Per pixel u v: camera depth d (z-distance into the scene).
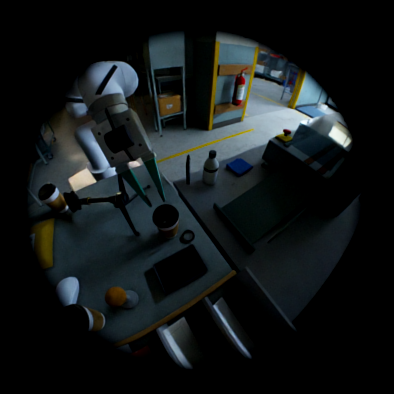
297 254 0.458
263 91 4.128
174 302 0.330
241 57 1.764
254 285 0.282
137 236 0.431
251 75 2.055
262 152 0.804
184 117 2.265
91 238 0.422
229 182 0.656
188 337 0.268
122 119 0.264
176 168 1.824
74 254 0.389
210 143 2.178
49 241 0.396
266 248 0.473
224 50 1.594
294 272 0.423
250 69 1.943
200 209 0.565
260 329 0.292
